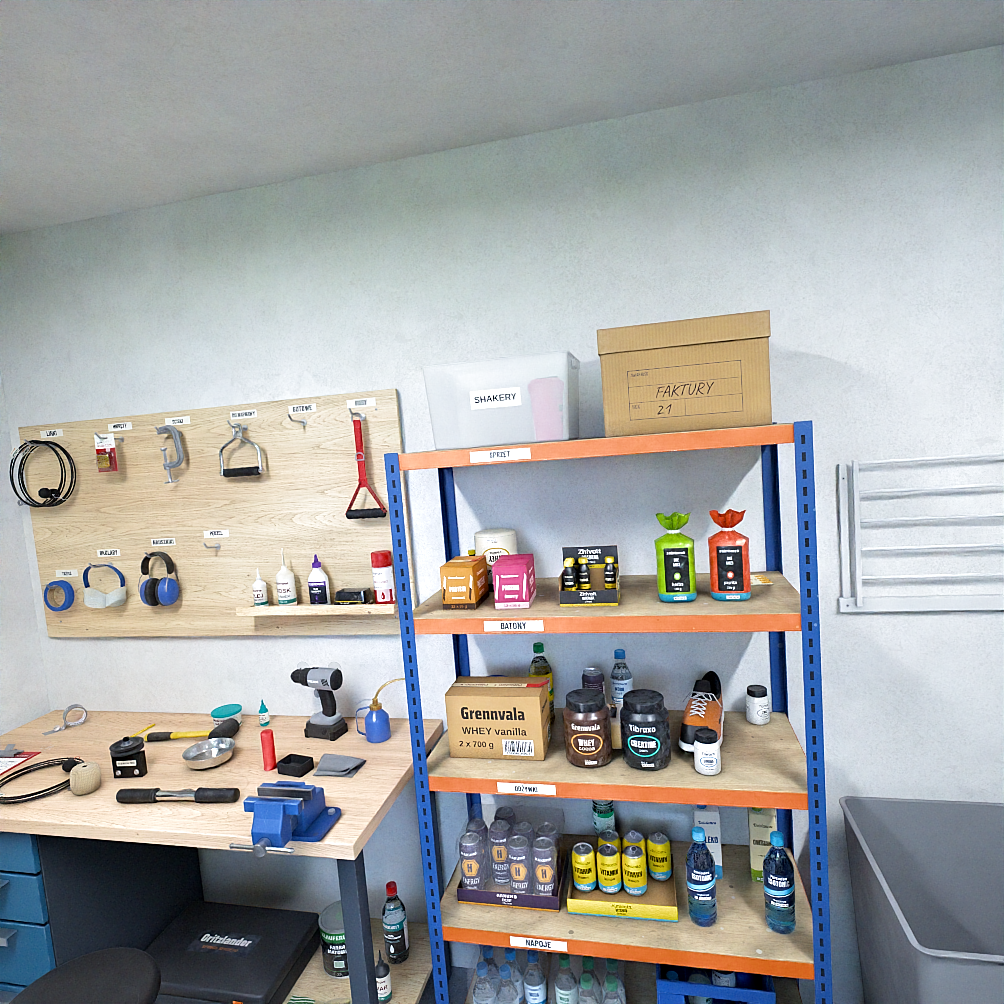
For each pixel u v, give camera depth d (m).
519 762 1.745
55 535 2.425
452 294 2.021
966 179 1.682
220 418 2.214
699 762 1.610
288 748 2.047
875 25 1.511
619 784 1.600
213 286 2.205
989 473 1.740
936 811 1.732
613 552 1.743
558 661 2.067
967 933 1.729
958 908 1.731
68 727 2.357
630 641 2.008
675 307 1.876
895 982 1.452
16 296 2.392
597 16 1.399
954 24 1.532
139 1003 1.388
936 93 1.677
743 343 1.490
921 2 1.439
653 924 1.697
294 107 1.668
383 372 2.099
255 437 2.192
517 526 2.051
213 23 1.324
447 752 1.834
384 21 1.360
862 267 1.757
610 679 1.935
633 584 1.855
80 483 2.374
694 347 1.515
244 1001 1.877
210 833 1.611
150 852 2.207
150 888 2.198
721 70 1.653
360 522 2.137
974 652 1.794
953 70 1.663
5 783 1.948
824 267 1.778
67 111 1.602
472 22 1.386
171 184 2.065
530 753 1.748
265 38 1.384
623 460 1.955
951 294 1.717
